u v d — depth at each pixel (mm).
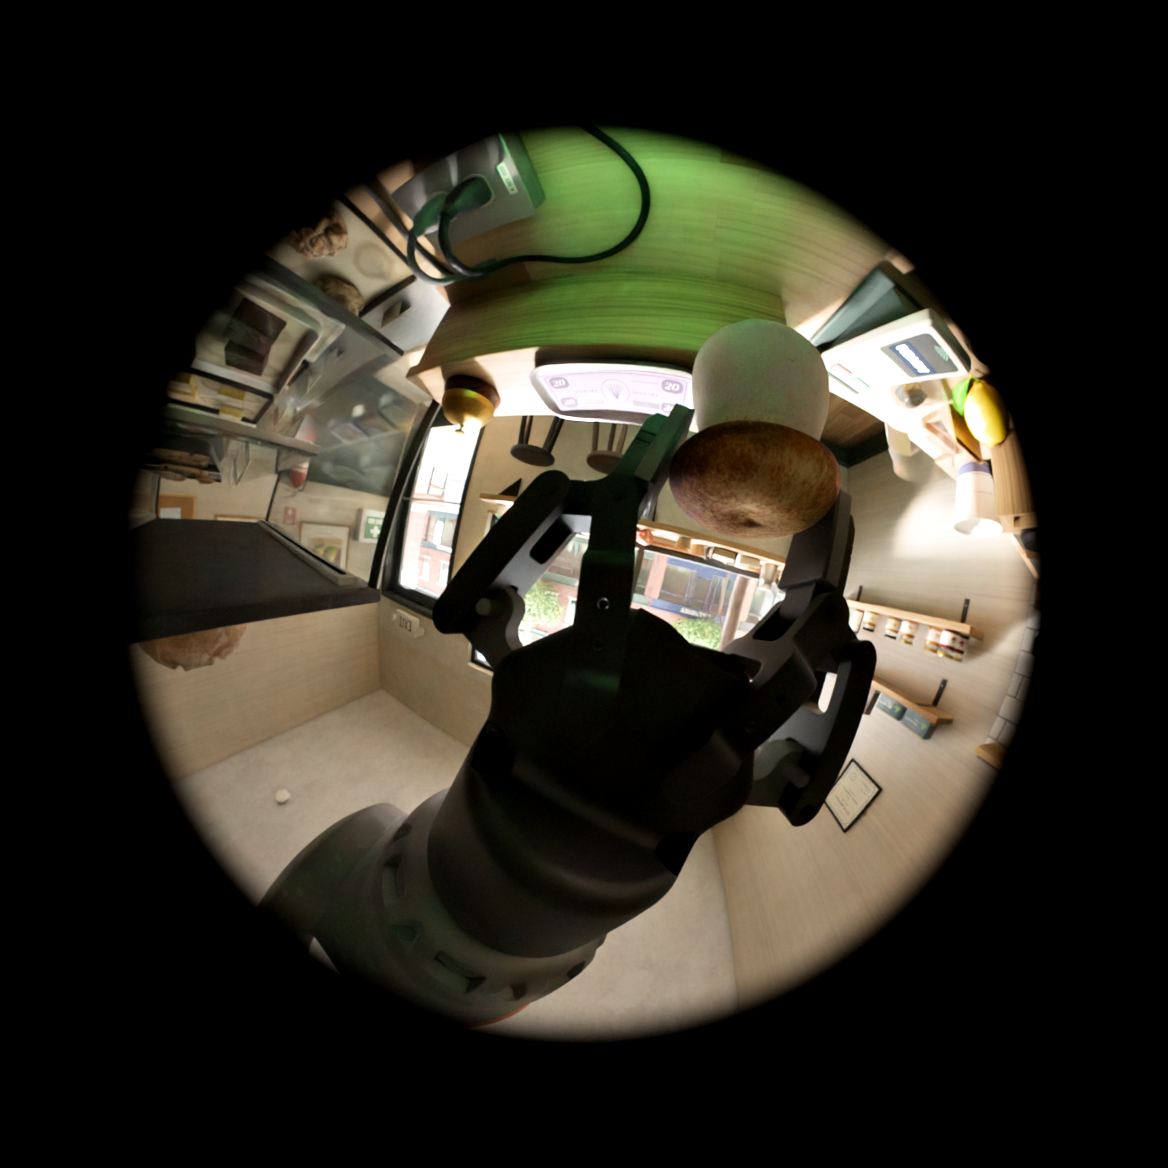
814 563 51
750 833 959
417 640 1955
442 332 196
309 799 713
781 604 63
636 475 59
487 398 238
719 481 51
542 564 78
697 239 79
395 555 2075
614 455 1068
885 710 481
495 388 234
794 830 671
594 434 1147
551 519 63
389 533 274
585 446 1454
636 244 102
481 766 51
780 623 62
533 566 73
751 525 62
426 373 198
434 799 65
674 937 501
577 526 73
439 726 2008
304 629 1297
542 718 53
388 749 1514
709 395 58
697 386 63
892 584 657
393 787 1201
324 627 1493
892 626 575
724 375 51
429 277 87
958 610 277
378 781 1182
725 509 59
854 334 80
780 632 62
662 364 150
